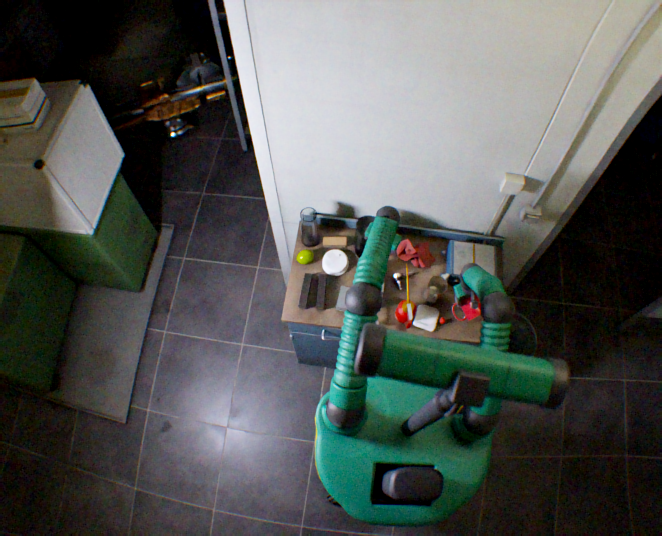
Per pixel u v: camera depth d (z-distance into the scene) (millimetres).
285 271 2679
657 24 929
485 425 1198
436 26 1093
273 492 2376
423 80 1287
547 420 2475
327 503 2345
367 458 1313
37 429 2499
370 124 1506
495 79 1220
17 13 3258
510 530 2213
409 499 1059
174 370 2675
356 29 1152
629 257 2902
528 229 1913
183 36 3986
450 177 1694
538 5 951
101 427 2522
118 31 4135
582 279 2844
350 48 1219
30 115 1555
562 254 2925
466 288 1533
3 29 3152
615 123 1238
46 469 2392
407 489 1070
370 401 1386
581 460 2350
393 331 809
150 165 3313
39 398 2587
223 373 2666
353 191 1879
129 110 3083
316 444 1347
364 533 2265
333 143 1625
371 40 1180
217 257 2975
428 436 1333
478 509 2284
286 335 2754
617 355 2610
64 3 4507
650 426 2397
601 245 2947
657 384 2507
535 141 1418
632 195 3128
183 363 2693
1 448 2439
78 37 4164
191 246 3014
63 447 2458
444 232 1977
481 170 1621
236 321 2796
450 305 1903
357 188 1856
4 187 1744
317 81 1359
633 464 2309
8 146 1616
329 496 2287
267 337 2751
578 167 1478
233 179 3223
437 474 1083
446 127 1455
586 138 1337
